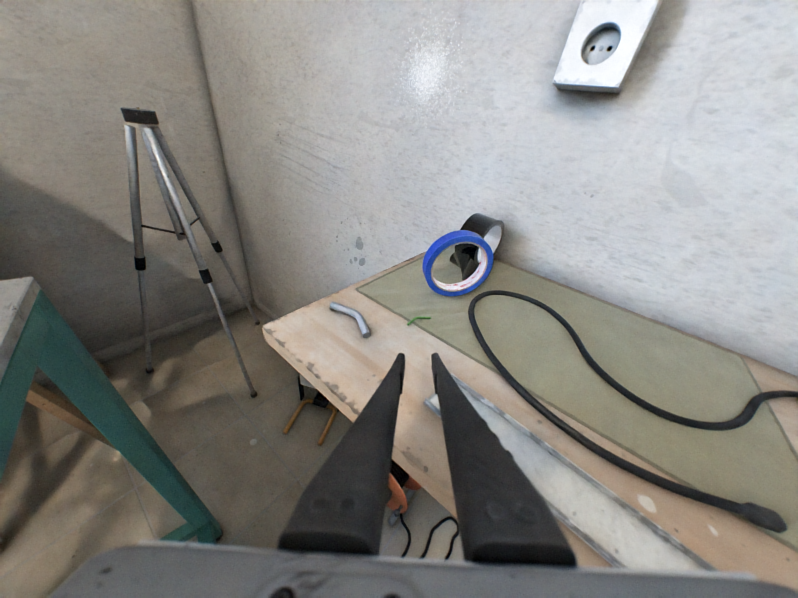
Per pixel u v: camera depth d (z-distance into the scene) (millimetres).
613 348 339
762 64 276
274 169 912
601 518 177
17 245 794
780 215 306
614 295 440
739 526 184
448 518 814
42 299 278
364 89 584
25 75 682
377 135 608
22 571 611
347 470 72
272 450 915
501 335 331
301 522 57
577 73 337
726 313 365
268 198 1007
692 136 326
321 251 921
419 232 637
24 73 680
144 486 782
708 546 172
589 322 384
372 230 731
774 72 274
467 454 77
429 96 504
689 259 368
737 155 309
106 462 818
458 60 452
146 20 798
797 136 279
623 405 263
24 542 651
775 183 300
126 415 386
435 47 466
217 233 1229
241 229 1267
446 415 102
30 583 599
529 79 403
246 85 835
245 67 805
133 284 1065
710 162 324
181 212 762
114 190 907
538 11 368
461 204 546
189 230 785
